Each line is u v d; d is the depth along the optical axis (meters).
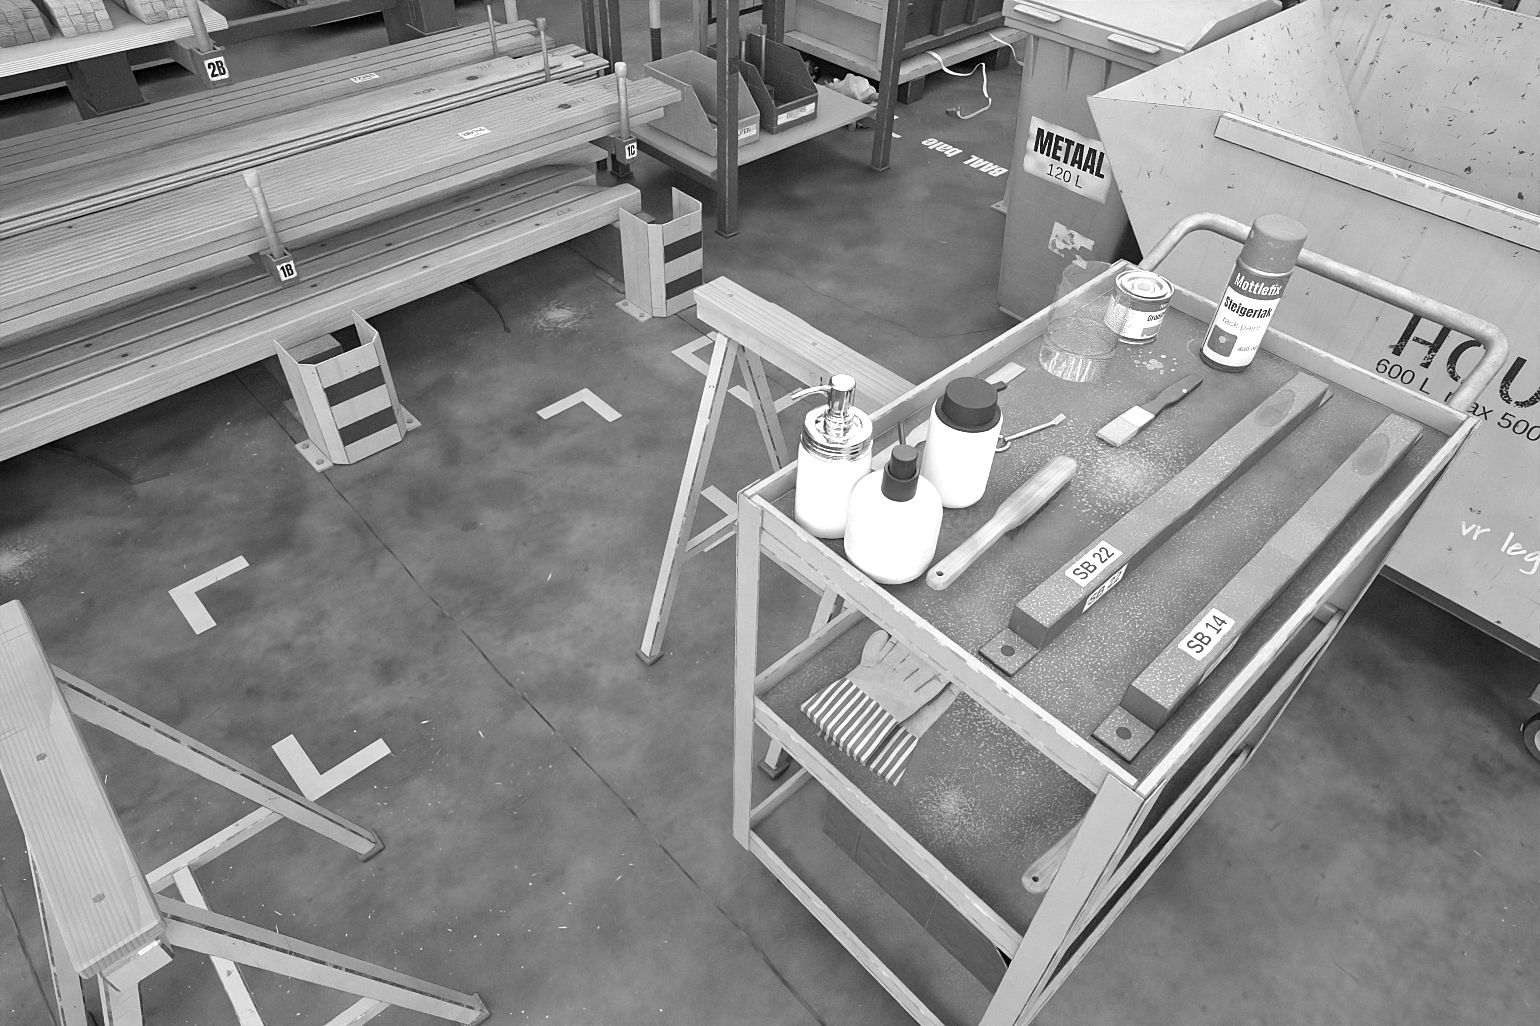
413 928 1.617
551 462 2.450
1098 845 0.891
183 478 2.375
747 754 1.401
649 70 3.284
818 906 1.488
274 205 2.259
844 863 1.568
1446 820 1.804
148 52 2.855
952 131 3.930
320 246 2.644
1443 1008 1.567
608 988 1.558
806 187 3.550
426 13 3.177
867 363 1.500
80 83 2.717
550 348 2.798
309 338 2.443
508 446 2.489
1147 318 1.316
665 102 2.851
